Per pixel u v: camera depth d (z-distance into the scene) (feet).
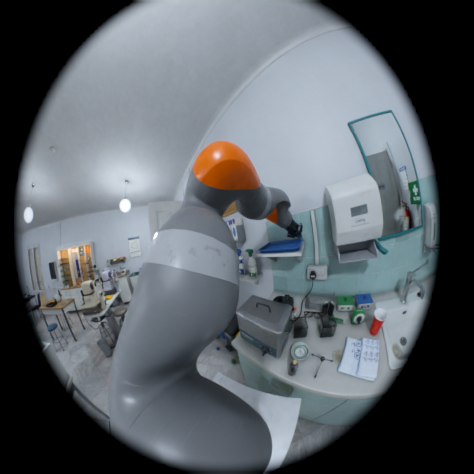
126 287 6.382
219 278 0.260
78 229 3.599
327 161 1.267
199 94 2.396
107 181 3.905
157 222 3.800
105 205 5.889
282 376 0.536
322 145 1.253
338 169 1.117
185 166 6.800
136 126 2.427
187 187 0.712
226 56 1.111
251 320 1.200
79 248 3.487
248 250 2.937
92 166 2.135
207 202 0.689
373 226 0.486
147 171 5.556
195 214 0.347
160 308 0.170
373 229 0.491
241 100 2.530
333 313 0.967
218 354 2.826
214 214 0.397
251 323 1.193
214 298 0.227
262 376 0.871
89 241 4.438
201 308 0.202
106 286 3.249
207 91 2.350
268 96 1.788
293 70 0.871
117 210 7.756
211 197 0.661
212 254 0.284
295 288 2.103
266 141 2.294
